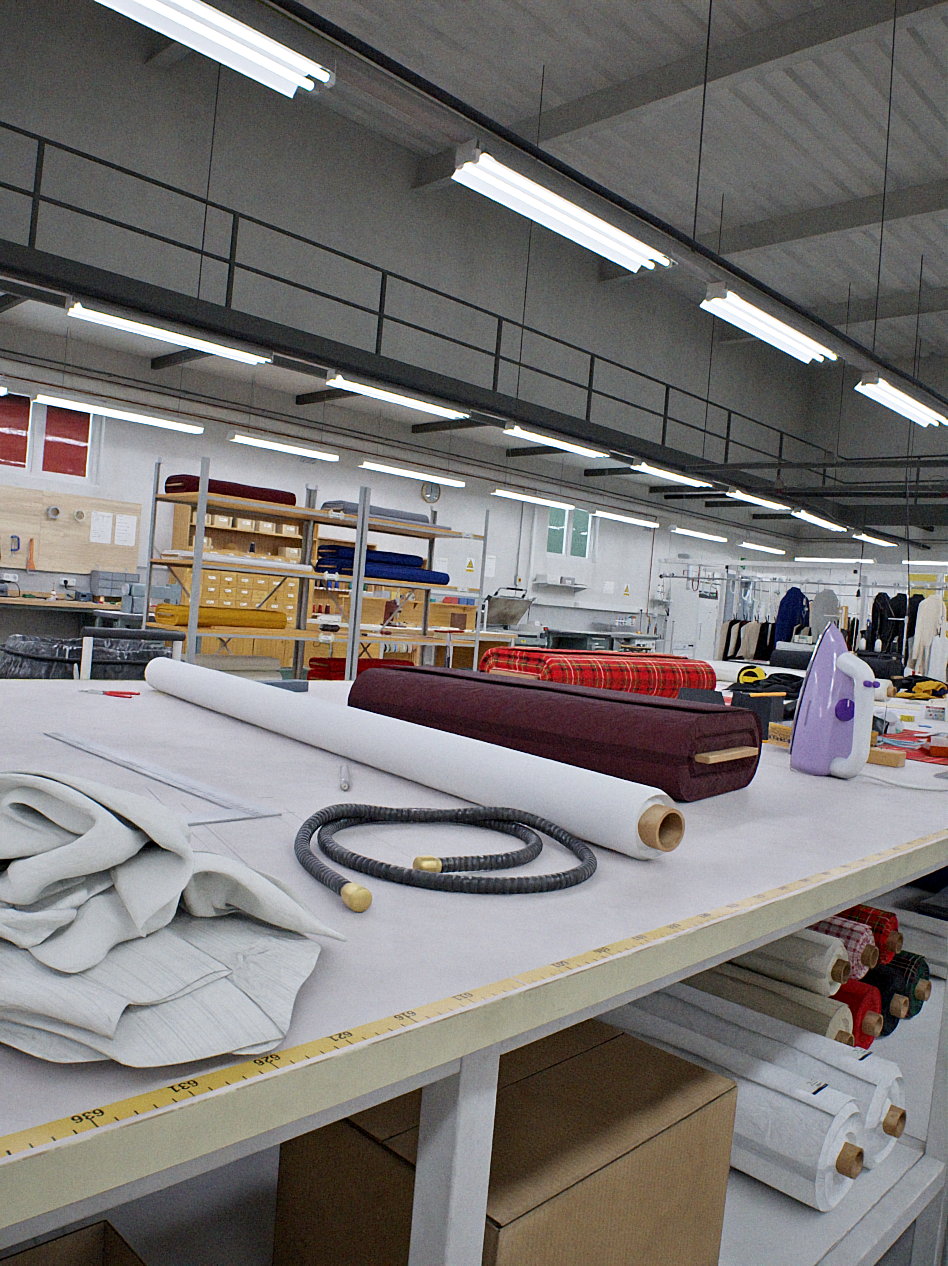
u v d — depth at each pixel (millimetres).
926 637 10075
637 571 15553
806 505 13773
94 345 8972
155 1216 1244
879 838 1205
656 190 11897
